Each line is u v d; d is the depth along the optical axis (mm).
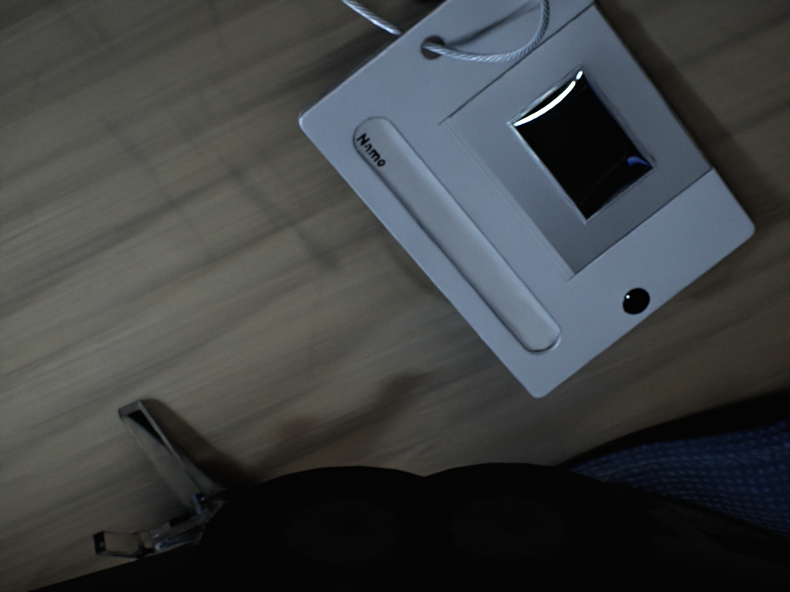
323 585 109
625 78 345
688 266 367
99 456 405
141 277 375
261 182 362
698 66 348
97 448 404
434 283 378
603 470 408
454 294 357
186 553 114
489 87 339
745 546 419
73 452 404
